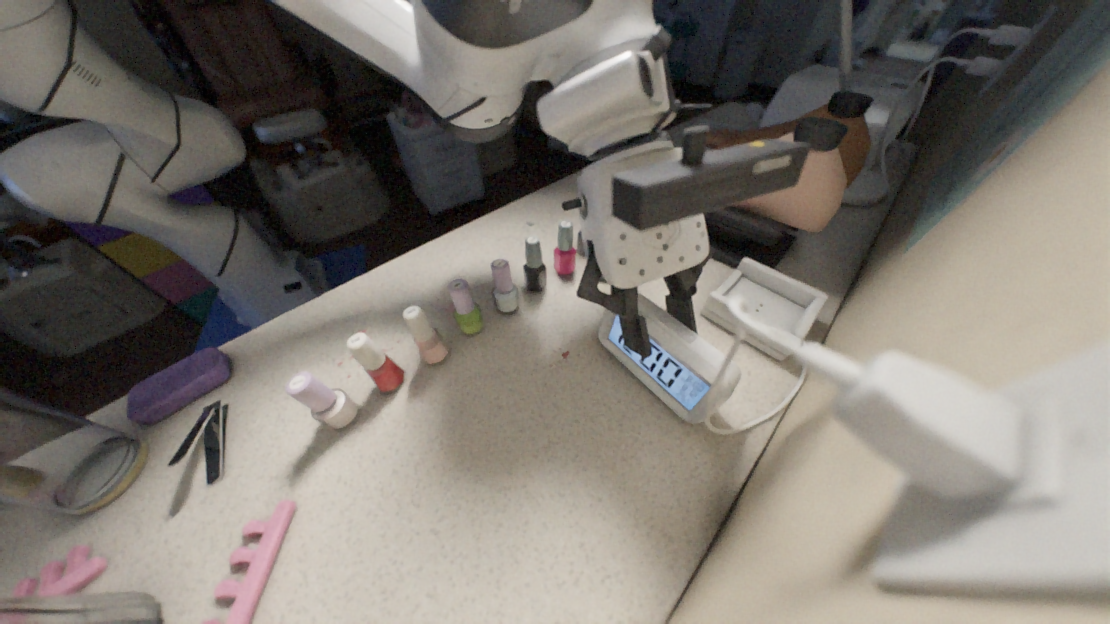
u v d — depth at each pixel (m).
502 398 0.301
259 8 1.675
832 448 0.172
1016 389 0.088
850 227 0.486
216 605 0.198
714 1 2.903
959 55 2.060
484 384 0.312
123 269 0.902
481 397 0.302
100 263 1.140
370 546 0.223
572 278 0.416
